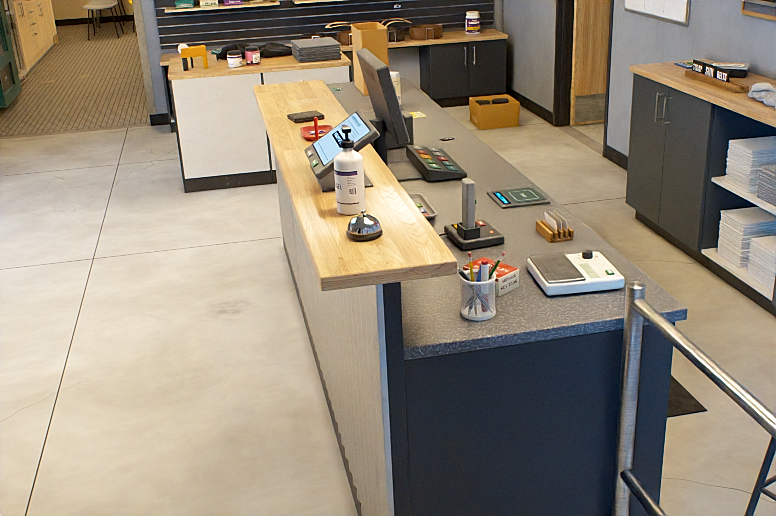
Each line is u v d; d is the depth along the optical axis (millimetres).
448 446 2081
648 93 4711
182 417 3398
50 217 5655
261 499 2915
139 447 3224
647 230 4997
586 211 5328
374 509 2375
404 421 2029
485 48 7823
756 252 4012
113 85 9676
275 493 2941
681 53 5165
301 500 2901
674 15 5168
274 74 5836
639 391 2140
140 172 6510
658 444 2214
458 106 8033
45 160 6932
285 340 3950
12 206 5897
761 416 1531
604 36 6976
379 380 2036
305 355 3814
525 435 2117
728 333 3832
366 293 2046
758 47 4439
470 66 7855
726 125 4178
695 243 4420
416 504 2125
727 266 4201
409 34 8035
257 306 4291
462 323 2056
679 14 5112
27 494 2994
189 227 5369
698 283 4316
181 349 3914
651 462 2231
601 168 6112
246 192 5959
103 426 3364
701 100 4209
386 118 3003
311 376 3645
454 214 2746
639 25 5622
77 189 6187
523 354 2030
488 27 8165
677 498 2828
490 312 2069
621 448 2125
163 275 4697
